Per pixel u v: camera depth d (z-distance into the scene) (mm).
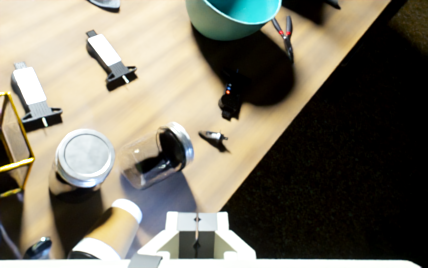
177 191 815
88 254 649
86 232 724
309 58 1110
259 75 1021
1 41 823
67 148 678
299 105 1025
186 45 982
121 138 822
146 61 922
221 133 909
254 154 915
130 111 855
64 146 677
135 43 933
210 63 984
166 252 233
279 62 1065
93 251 653
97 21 923
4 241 675
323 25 1190
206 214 264
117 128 828
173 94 909
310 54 1119
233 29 921
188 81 938
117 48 910
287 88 1035
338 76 2395
